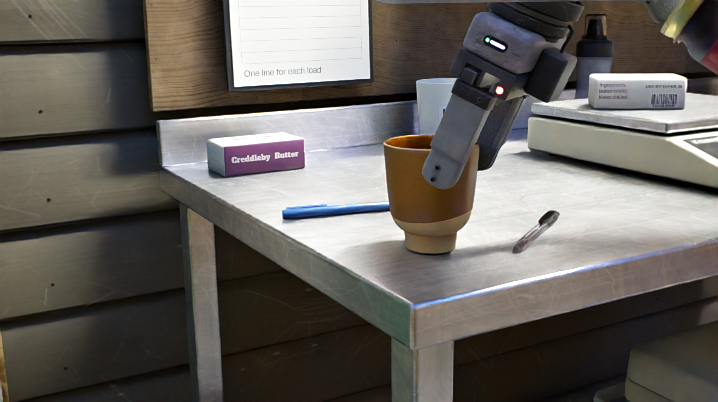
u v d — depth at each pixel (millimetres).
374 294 610
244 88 1111
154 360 1187
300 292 1285
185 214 1067
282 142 1029
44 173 1063
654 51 1514
